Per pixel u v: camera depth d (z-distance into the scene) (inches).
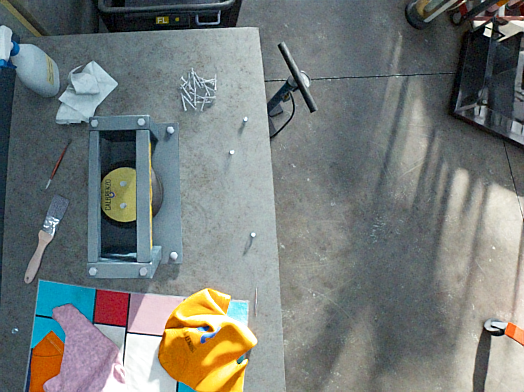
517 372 55.47
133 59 36.85
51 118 34.97
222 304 29.35
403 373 55.74
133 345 28.58
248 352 28.38
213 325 27.21
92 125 26.62
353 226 64.01
